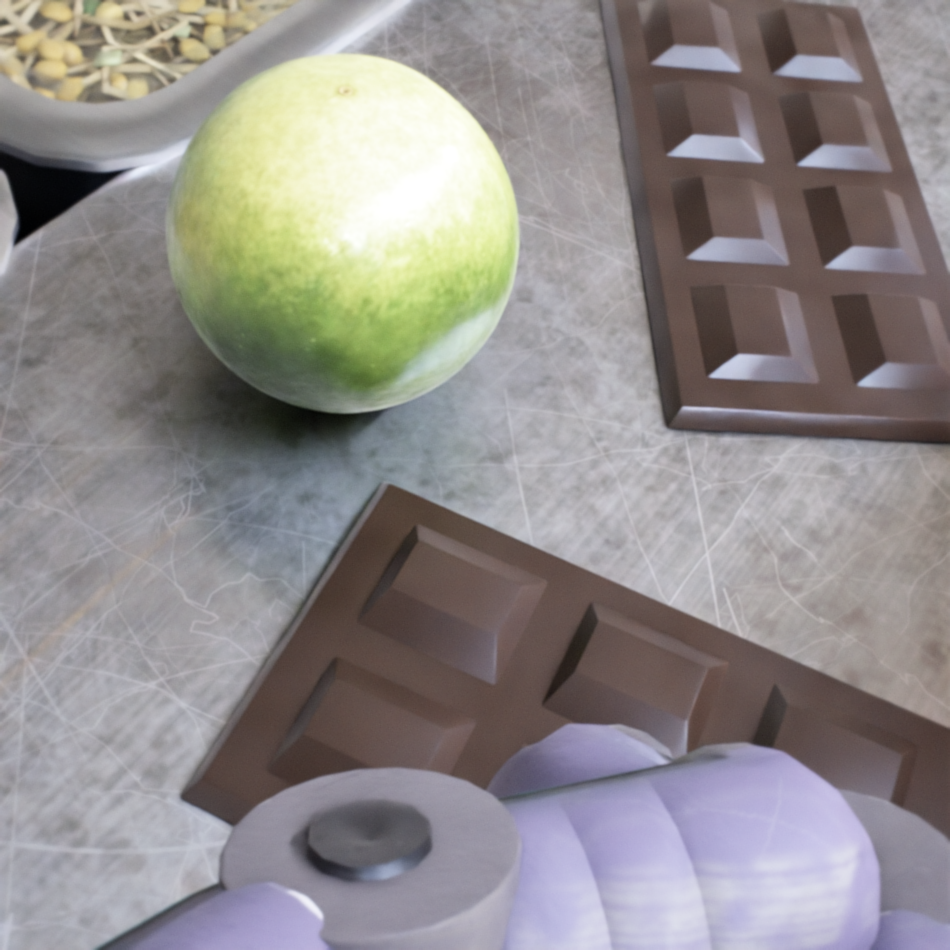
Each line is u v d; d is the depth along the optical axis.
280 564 0.224
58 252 0.260
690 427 0.251
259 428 0.240
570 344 0.261
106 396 0.240
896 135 0.306
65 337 0.247
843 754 0.207
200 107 0.285
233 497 0.231
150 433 0.237
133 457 0.233
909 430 0.256
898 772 0.206
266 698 0.205
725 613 0.229
